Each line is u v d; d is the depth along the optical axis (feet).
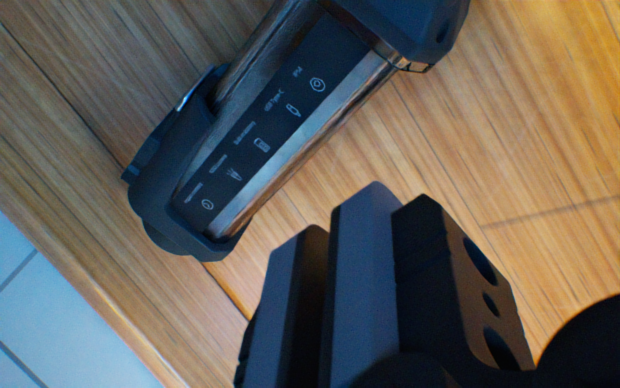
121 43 1.109
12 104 1.139
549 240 1.053
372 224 0.283
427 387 0.187
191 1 1.019
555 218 1.026
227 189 1.043
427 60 0.794
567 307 1.117
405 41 0.769
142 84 1.144
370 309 0.239
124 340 1.235
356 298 0.250
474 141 0.995
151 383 1.283
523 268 1.101
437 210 0.284
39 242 1.145
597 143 0.936
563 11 0.851
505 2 0.867
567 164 0.968
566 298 1.107
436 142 1.017
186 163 1.018
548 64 0.895
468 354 0.212
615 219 0.995
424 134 1.016
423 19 0.758
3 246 1.138
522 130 0.960
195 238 1.115
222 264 1.345
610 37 0.852
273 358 0.259
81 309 1.213
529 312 1.150
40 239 1.140
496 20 0.883
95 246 1.187
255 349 0.273
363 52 0.823
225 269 1.351
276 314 0.282
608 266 1.045
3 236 1.142
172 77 1.114
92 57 1.147
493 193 1.037
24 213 1.114
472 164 1.019
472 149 1.004
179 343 1.270
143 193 1.098
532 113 0.941
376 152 1.064
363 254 0.269
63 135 1.194
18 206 1.109
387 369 0.204
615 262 1.037
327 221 1.184
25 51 1.189
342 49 0.830
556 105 0.923
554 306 1.125
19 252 1.155
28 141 1.143
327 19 0.814
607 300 0.168
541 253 1.072
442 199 1.074
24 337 1.128
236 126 0.962
